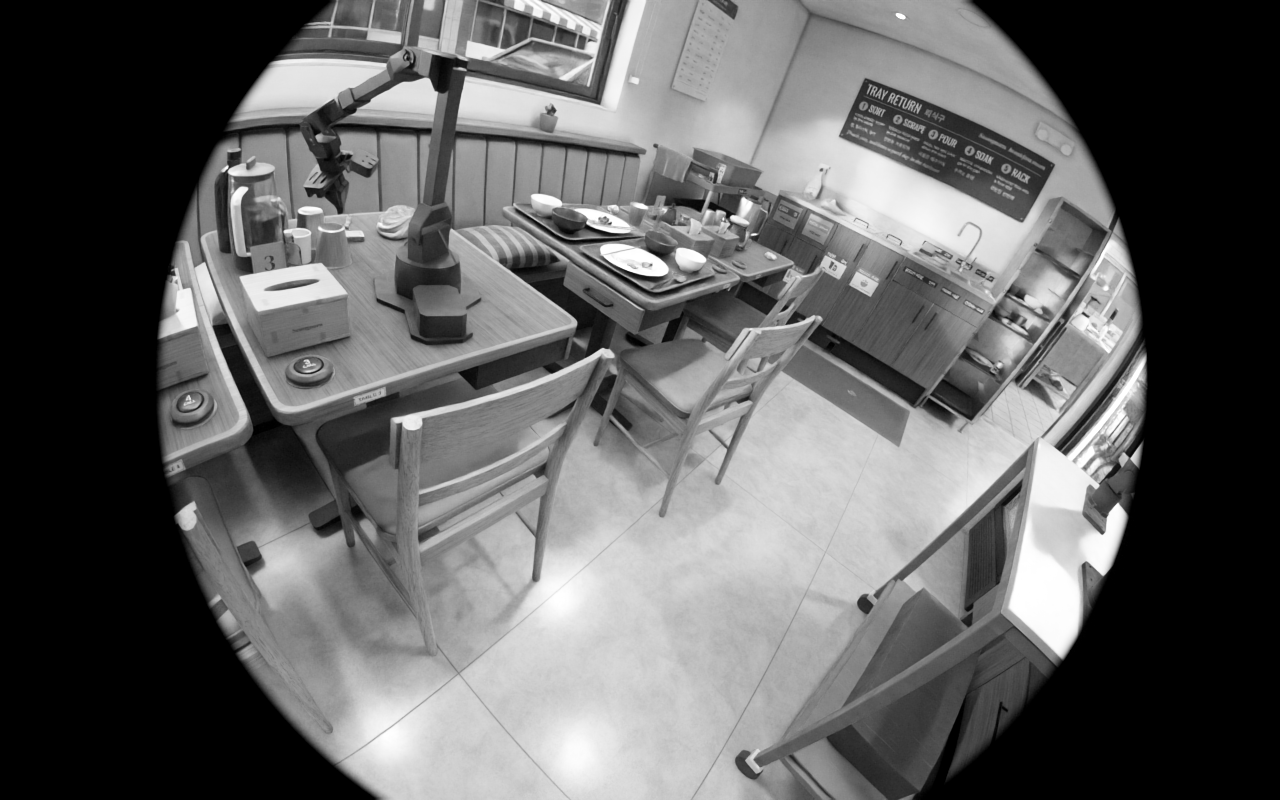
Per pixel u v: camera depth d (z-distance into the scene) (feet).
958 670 3.257
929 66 8.845
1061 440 5.297
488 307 2.977
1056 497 2.543
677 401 4.394
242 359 3.476
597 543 4.502
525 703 3.125
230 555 1.940
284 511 3.613
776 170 11.806
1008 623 1.617
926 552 4.130
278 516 3.554
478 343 2.618
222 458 3.729
